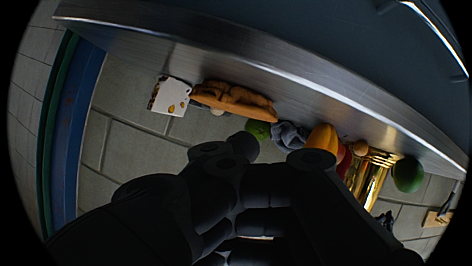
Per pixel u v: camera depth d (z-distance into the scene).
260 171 0.064
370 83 0.134
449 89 0.162
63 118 0.448
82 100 0.484
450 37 0.165
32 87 0.558
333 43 0.147
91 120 0.590
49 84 0.416
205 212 0.053
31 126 0.559
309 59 0.130
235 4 0.141
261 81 0.163
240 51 0.127
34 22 0.546
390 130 0.152
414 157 0.241
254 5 0.142
